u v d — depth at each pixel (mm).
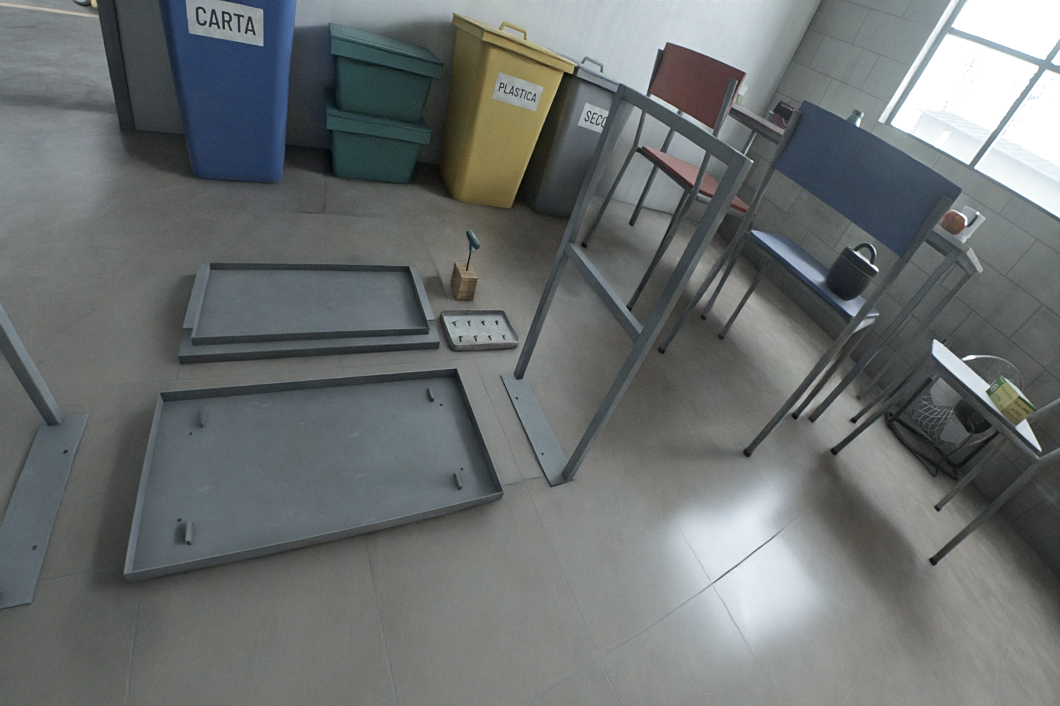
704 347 1512
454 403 868
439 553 647
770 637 730
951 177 1679
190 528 501
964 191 1637
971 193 1612
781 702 639
